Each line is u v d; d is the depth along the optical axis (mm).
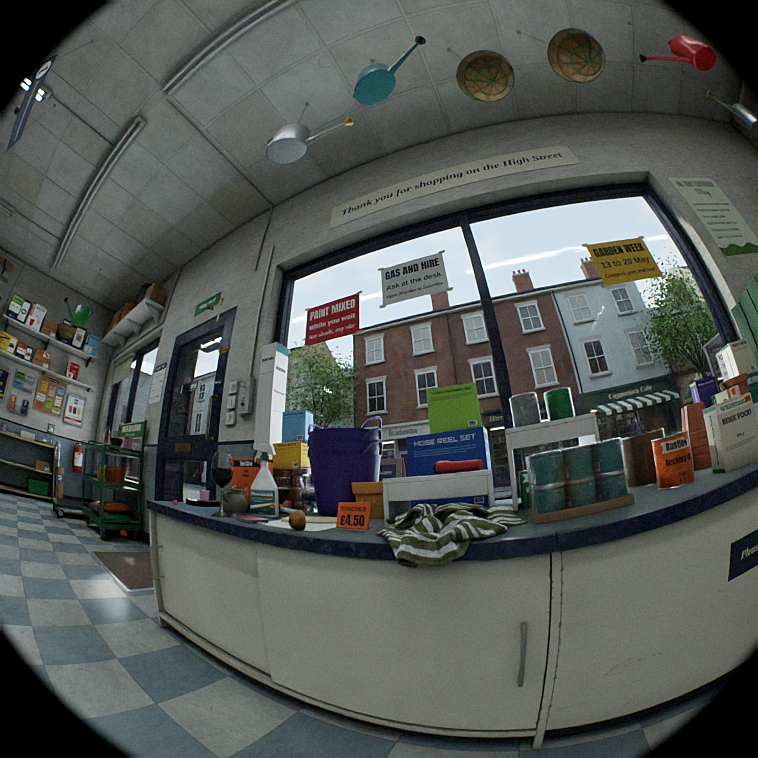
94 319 3346
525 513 707
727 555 241
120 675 319
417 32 1123
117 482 1920
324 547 583
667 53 632
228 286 2402
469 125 1865
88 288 3038
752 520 230
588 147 1418
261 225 2551
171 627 739
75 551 1084
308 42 1147
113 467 1920
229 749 226
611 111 1422
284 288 2187
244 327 2082
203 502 1035
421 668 420
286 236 2273
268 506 905
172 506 880
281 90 1486
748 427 343
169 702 315
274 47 1134
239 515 813
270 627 571
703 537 289
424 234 1911
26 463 1902
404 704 389
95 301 3363
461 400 1184
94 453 3050
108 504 1767
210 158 1918
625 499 475
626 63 932
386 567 534
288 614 569
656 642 247
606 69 1068
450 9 926
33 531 984
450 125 1879
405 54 957
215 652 593
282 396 1753
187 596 736
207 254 2905
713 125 931
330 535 638
